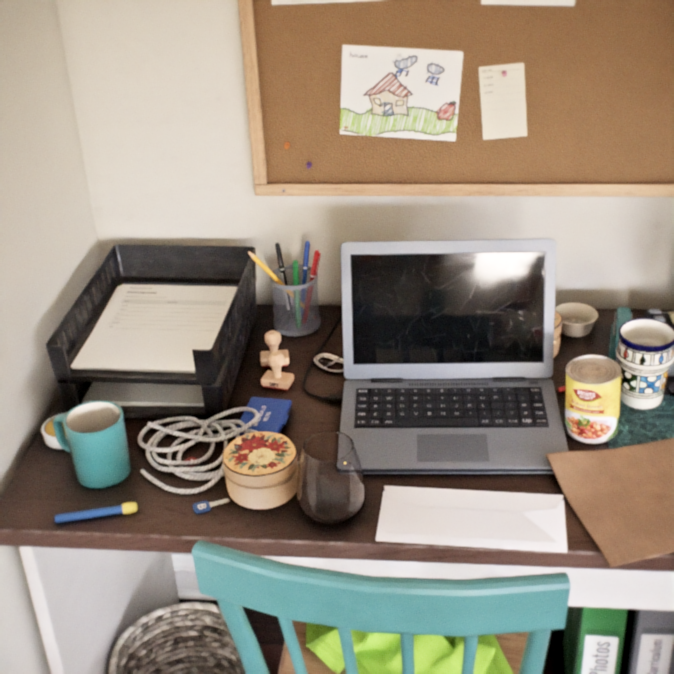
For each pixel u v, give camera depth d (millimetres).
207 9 1674
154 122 1781
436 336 1632
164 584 2165
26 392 1601
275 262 1894
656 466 1455
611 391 1473
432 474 1470
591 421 1494
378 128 1734
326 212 1833
